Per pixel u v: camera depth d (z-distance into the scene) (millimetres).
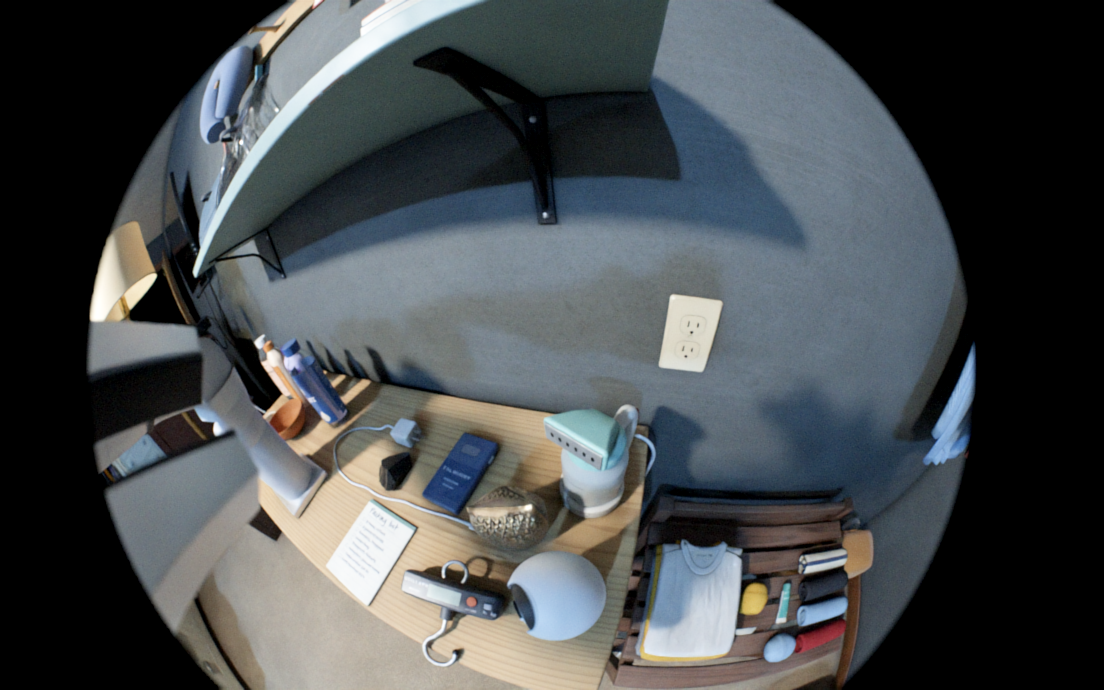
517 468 410
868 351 205
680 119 167
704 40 88
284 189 216
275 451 324
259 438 295
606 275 315
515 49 84
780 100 98
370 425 512
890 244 107
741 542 431
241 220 213
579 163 235
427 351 510
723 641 245
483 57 89
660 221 250
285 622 574
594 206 264
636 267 295
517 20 53
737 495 526
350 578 271
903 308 131
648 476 566
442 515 354
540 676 180
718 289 273
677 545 430
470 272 369
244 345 1055
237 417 255
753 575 560
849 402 266
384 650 599
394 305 456
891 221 89
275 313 647
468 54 82
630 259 292
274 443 326
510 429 470
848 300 191
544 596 152
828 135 89
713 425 411
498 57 92
